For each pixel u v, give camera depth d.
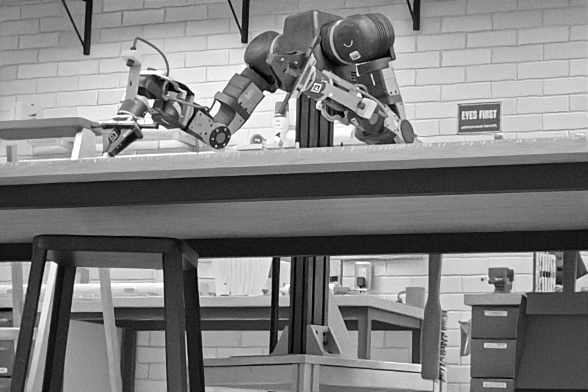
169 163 2.812
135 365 7.794
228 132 3.897
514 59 7.285
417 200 3.049
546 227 3.337
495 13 7.351
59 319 3.331
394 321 6.920
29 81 8.264
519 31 7.295
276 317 5.112
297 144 2.950
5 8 8.387
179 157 2.806
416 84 7.449
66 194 2.971
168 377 3.009
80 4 8.214
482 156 2.596
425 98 7.422
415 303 7.188
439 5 7.462
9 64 8.326
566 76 7.180
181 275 3.075
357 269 7.373
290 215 3.288
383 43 3.696
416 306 7.186
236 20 7.739
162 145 7.913
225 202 2.875
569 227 3.326
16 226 3.583
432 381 3.664
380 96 3.696
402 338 7.296
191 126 3.835
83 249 3.075
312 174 2.788
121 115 3.706
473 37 7.375
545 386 3.392
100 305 4.763
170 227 3.518
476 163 2.656
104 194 2.940
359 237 3.533
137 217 3.386
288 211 3.236
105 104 8.071
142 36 8.046
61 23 8.241
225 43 7.861
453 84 7.379
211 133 3.871
